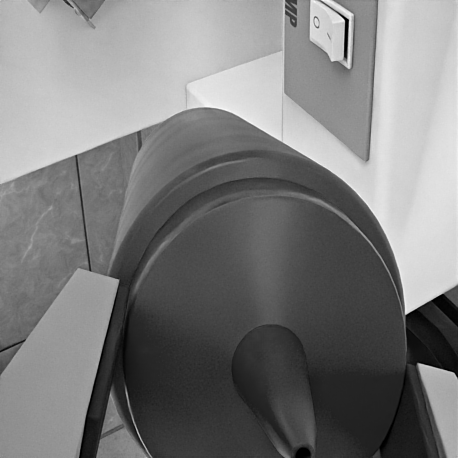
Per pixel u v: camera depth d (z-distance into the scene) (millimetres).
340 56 373
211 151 157
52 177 1443
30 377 109
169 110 583
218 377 136
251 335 134
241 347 133
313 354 136
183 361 135
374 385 139
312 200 135
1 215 1420
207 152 157
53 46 516
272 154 148
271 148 152
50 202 1463
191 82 579
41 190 1443
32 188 1431
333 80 391
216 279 134
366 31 359
